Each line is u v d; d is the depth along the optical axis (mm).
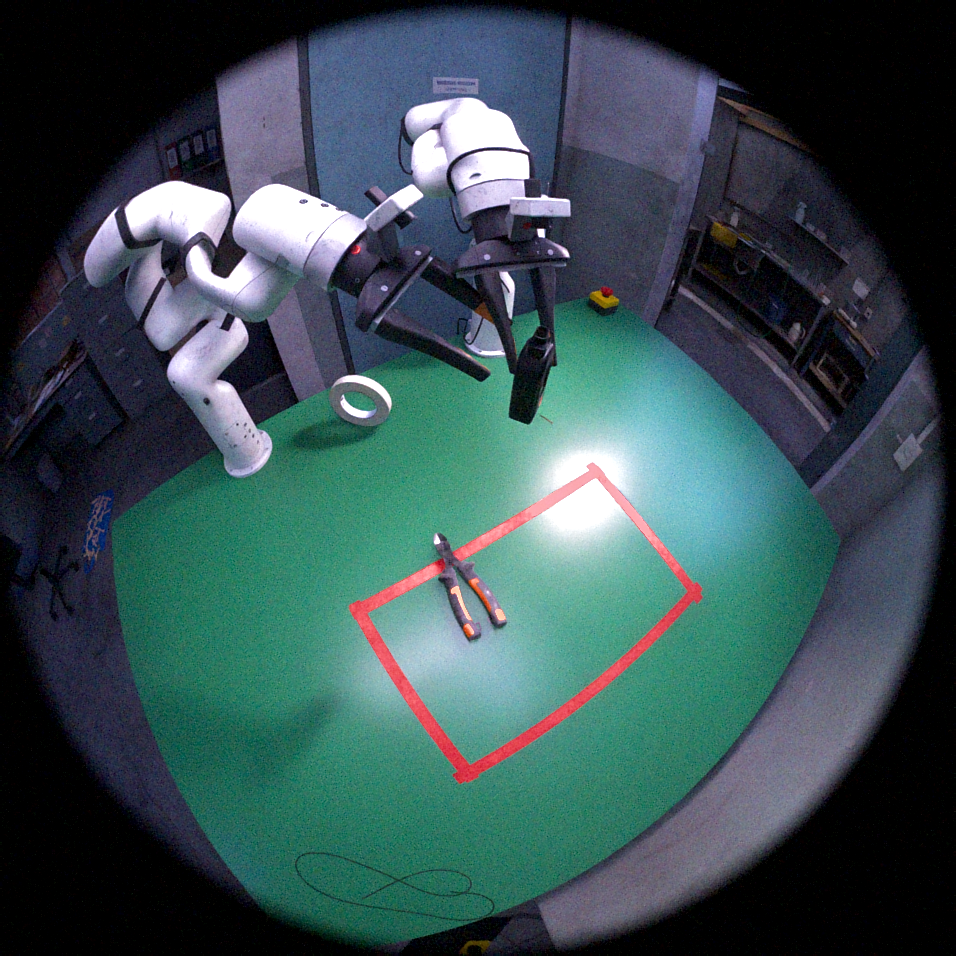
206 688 460
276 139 538
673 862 259
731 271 2867
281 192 219
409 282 301
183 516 639
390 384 834
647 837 397
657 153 737
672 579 600
